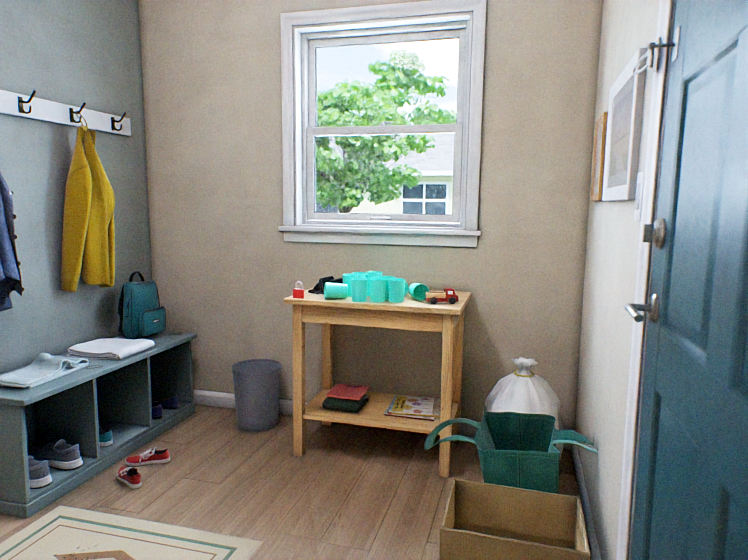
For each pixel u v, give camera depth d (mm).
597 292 2087
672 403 1021
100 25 2752
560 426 2359
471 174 2644
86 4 2663
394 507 2153
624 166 1568
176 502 2176
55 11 2496
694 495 878
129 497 2211
